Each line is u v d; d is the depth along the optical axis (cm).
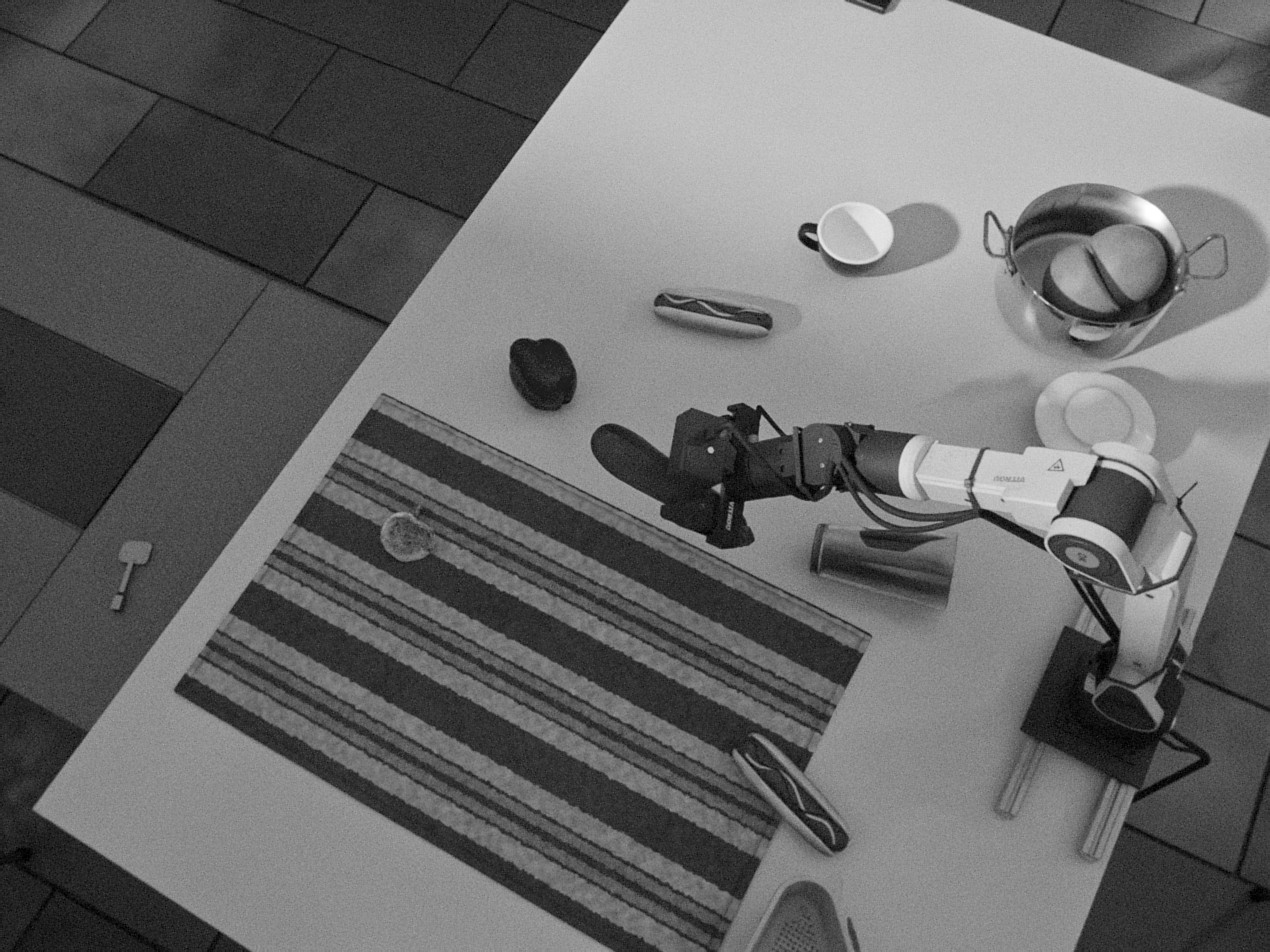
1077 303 144.7
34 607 171.5
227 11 301.0
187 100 289.3
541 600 138.3
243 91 289.9
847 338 152.0
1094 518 94.5
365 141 282.4
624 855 126.3
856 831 127.0
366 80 290.2
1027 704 132.0
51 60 296.0
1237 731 219.1
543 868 126.0
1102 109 166.0
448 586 139.4
